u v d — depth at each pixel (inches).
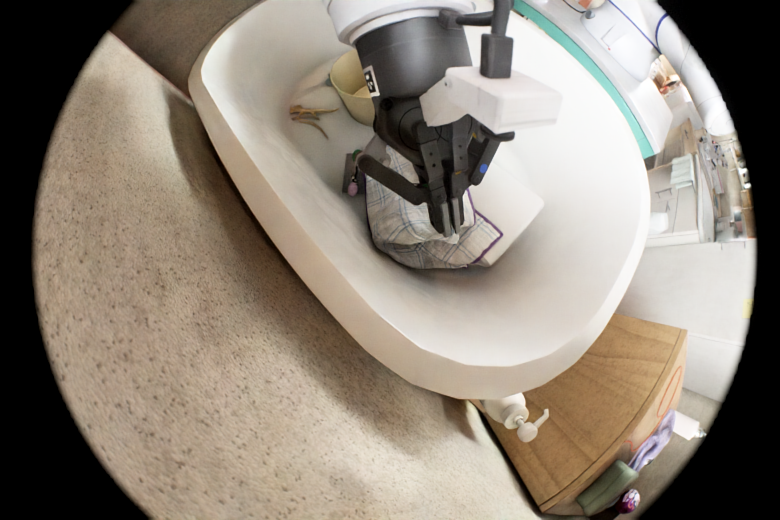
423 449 6.24
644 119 5.72
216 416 2.25
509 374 5.39
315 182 10.78
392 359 5.43
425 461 5.57
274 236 5.55
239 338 4.31
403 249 13.81
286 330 6.36
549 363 5.39
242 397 3.10
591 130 7.69
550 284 8.58
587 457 5.40
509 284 10.96
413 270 13.71
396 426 6.57
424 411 9.43
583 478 4.25
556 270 8.91
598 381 9.55
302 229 5.55
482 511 3.82
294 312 7.65
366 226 13.60
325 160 14.25
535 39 6.30
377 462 4.24
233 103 7.91
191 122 9.00
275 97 13.23
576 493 3.89
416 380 5.40
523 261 11.80
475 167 6.48
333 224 8.01
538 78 8.24
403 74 3.83
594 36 5.83
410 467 4.81
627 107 6.52
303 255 5.53
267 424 3.05
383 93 4.41
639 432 3.99
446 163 6.45
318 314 9.26
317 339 7.58
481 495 4.91
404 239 9.67
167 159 5.13
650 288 19.32
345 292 5.49
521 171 14.15
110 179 2.02
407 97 4.68
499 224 11.19
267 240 10.09
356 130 14.33
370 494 2.99
